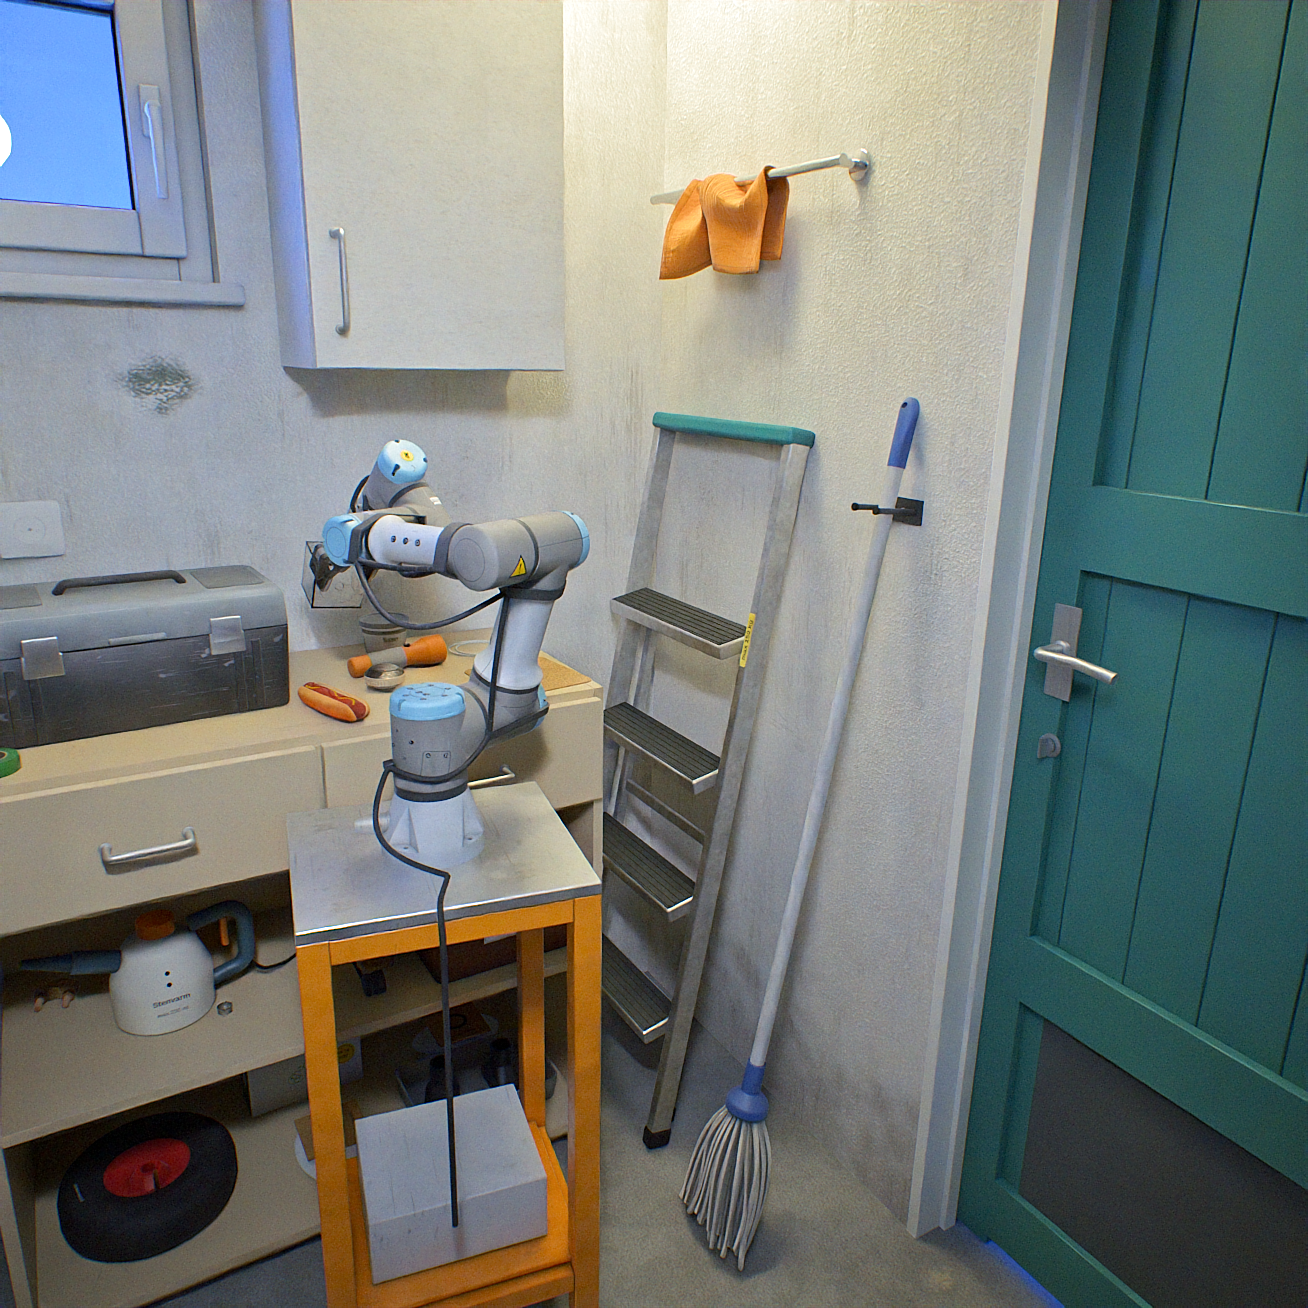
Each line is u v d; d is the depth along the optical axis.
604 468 2.004
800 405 1.664
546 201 1.576
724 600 1.924
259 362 1.634
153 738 1.373
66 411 1.515
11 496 1.506
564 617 2.041
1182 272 1.195
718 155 1.765
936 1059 1.582
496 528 1.141
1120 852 1.367
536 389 1.889
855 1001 1.741
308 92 1.370
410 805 1.232
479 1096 1.524
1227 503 1.173
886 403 1.498
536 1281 1.354
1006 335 1.302
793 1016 1.906
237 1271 1.595
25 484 1.511
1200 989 1.293
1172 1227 1.367
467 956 1.661
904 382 1.463
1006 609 1.399
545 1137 1.602
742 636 1.696
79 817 1.254
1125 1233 1.434
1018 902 1.507
